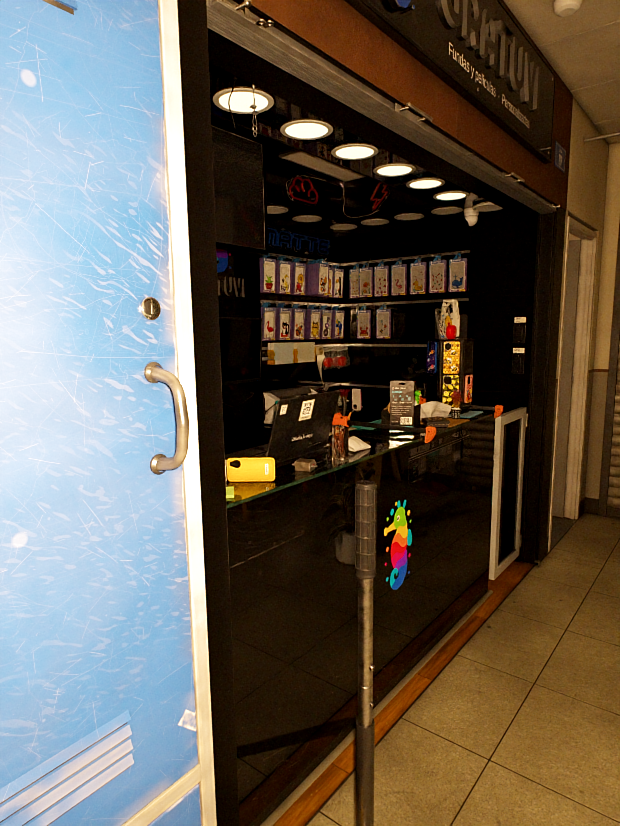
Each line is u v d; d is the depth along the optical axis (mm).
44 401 439
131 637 525
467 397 2691
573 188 3179
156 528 537
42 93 417
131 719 533
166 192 511
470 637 2535
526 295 3149
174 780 585
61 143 431
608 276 3924
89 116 447
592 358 3996
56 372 444
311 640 1697
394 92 1568
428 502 2279
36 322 428
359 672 1168
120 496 501
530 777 1736
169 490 545
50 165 426
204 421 1119
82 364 461
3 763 438
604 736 1907
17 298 415
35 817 464
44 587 452
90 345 465
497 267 3229
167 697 567
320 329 3731
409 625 2239
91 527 481
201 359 1099
